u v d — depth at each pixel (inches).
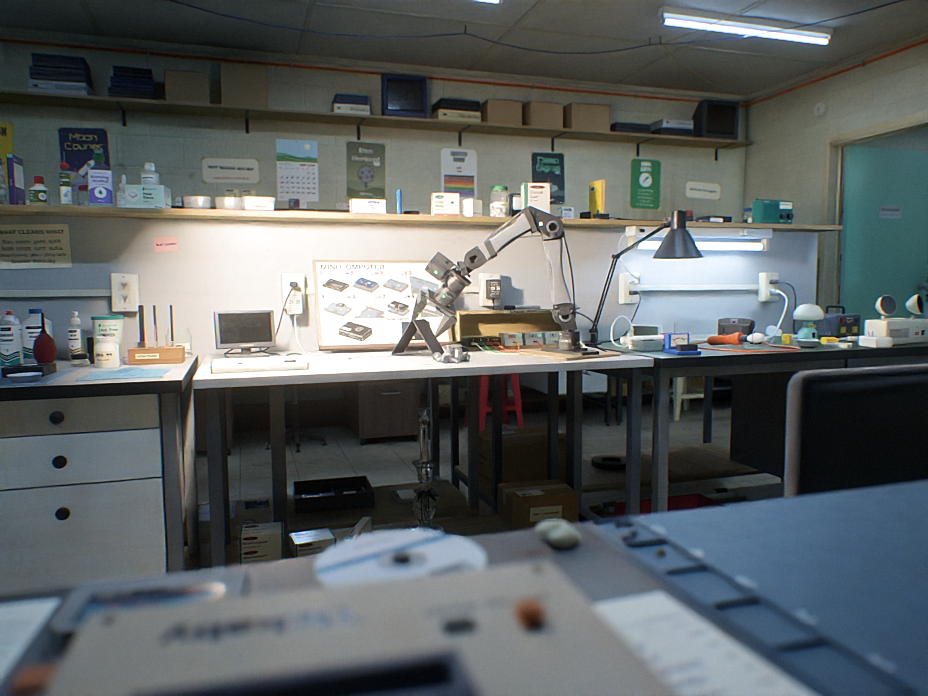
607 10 158.80
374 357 82.68
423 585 14.97
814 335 103.57
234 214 83.80
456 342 90.98
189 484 87.21
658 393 81.90
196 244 87.35
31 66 161.37
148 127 178.60
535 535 23.61
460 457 161.97
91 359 77.67
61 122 172.47
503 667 11.74
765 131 225.84
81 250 83.45
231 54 182.42
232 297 89.18
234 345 82.04
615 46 182.86
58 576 63.33
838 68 197.77
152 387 63.44
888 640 16.35
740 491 112.91
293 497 111.34
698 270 110.48
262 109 176.69
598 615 13.56
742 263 112.96
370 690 10.75
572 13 160.41
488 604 14.03
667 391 81.98
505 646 12.42
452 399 126.07
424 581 15.17
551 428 102.09
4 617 17.95
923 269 214.53
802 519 24.76
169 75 170.21
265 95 177.33
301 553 84.67
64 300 83.32
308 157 191.20
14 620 17.78
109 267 84.53
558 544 22.37
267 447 171.01
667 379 81.85
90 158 174.99
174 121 180.31
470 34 167.88
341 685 10.62
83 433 63.05
